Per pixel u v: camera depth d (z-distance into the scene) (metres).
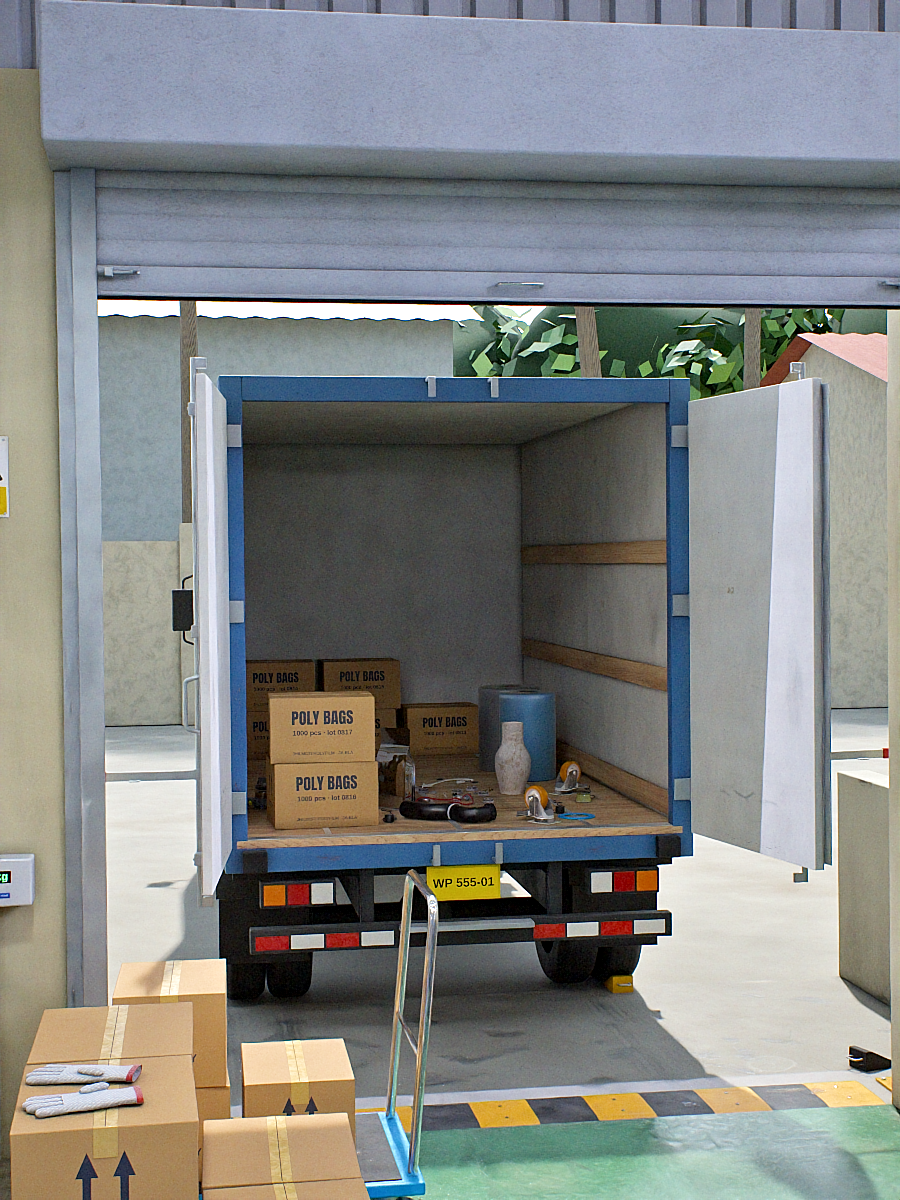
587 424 7.945
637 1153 5.324
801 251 5.419
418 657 9.403
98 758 5.096
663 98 4.978
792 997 7.185
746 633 6.087
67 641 5.123
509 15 5.449
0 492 5.100
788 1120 5.625
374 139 4.851
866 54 5.069
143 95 4.751
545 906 6.572
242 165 5.033
